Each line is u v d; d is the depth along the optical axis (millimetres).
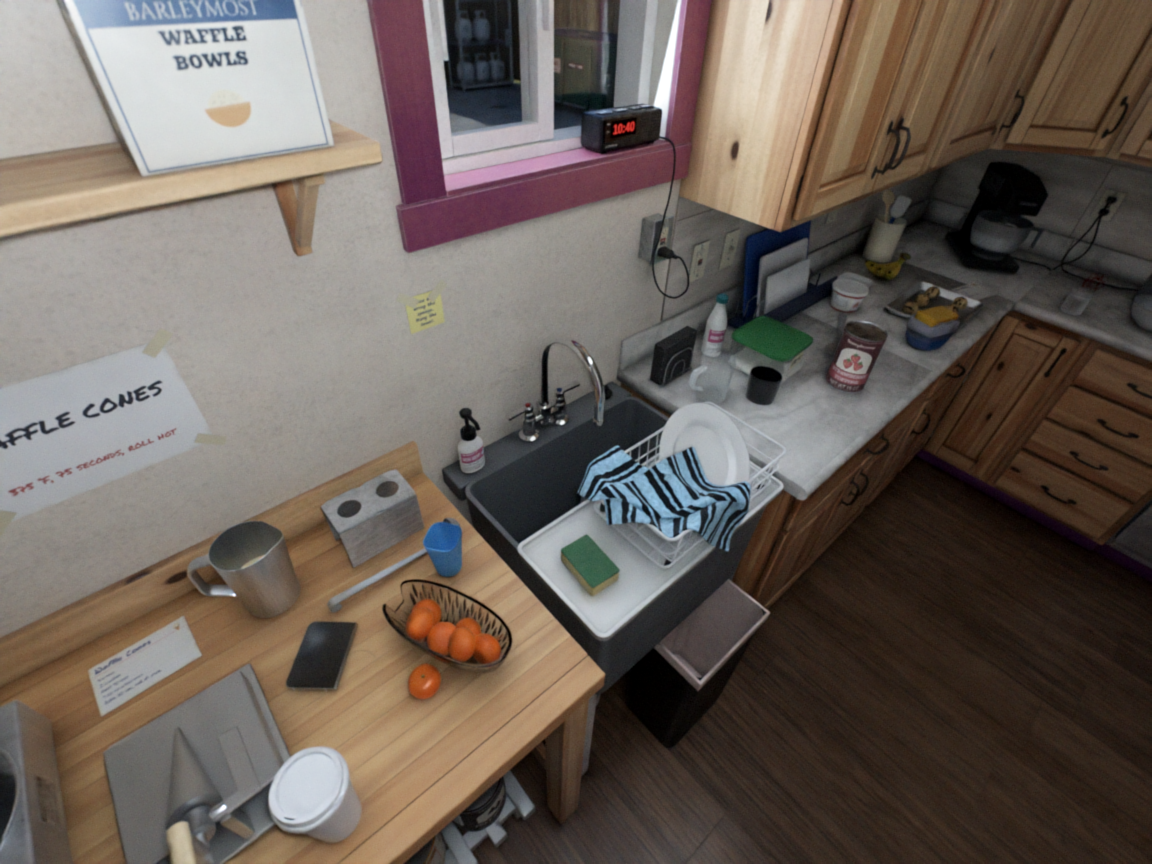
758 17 1057
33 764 717
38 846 641
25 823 647
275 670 904
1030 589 2123
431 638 881
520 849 1457
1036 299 2042
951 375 1870
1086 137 1847
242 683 831
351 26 741
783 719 1733
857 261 2250
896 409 1502
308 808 640
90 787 763
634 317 1534
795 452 1350
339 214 861
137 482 863
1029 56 1673
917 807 1551
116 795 711
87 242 672
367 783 783
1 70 551
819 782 1597
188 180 551
